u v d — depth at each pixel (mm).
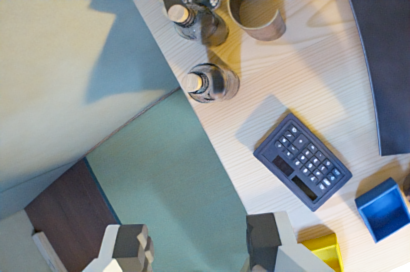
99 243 1509
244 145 324
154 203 1282
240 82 301
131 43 477
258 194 337
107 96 706
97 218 1446
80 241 1569
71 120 712
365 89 257
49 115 574
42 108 511
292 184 310
